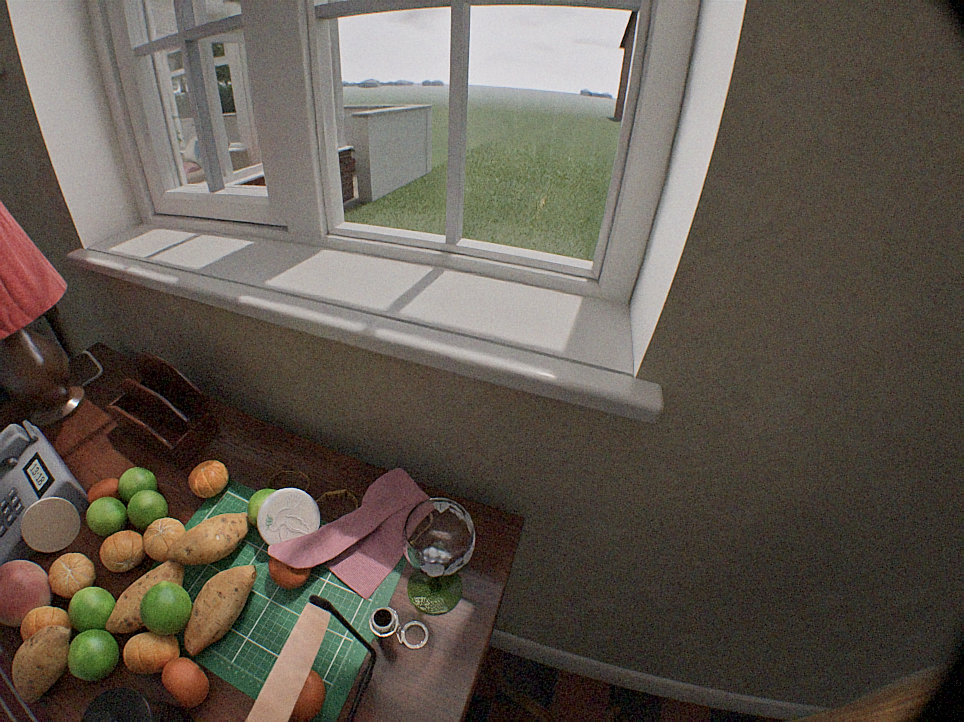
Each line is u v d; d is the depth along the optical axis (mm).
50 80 506
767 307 264
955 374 205
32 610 299
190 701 273
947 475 242
